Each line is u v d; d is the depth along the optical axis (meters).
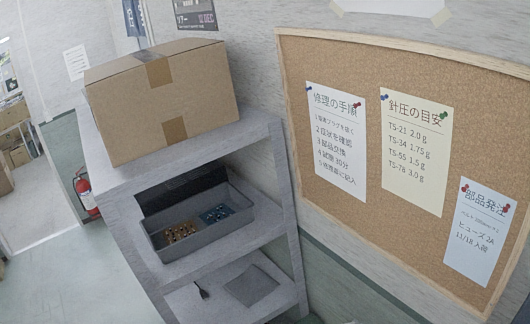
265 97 0.847
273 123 0.797
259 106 0.893
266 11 0.690
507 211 0.355
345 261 0.830
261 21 0.722
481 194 0.397
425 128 0.447
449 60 0.369
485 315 0.437
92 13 2.515
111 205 0.645
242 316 1.059
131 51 2.439
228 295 1.149
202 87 0.751
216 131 0.793
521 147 0.321
